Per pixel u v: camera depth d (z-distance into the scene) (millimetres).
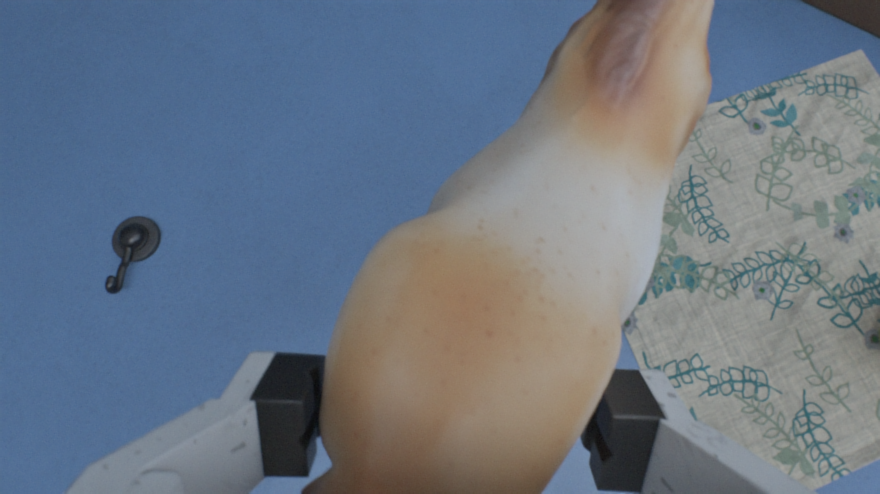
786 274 451
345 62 510
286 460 93
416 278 83
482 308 80
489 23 519
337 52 513
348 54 513
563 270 85
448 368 79
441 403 78
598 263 89
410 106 498
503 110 495
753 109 491
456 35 516
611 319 86
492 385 78
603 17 100
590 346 82
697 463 82
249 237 468
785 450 417
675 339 440
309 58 512
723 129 487
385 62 510
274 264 461
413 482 80
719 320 443
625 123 99
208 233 469
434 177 480
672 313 445
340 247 464
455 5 525
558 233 88
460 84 503
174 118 498
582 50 103
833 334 439
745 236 461
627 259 94
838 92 495
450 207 93
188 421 81
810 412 424
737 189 471
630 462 92
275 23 522
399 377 81
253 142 491
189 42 518
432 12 523
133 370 440
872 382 429
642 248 98
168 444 76
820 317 443
